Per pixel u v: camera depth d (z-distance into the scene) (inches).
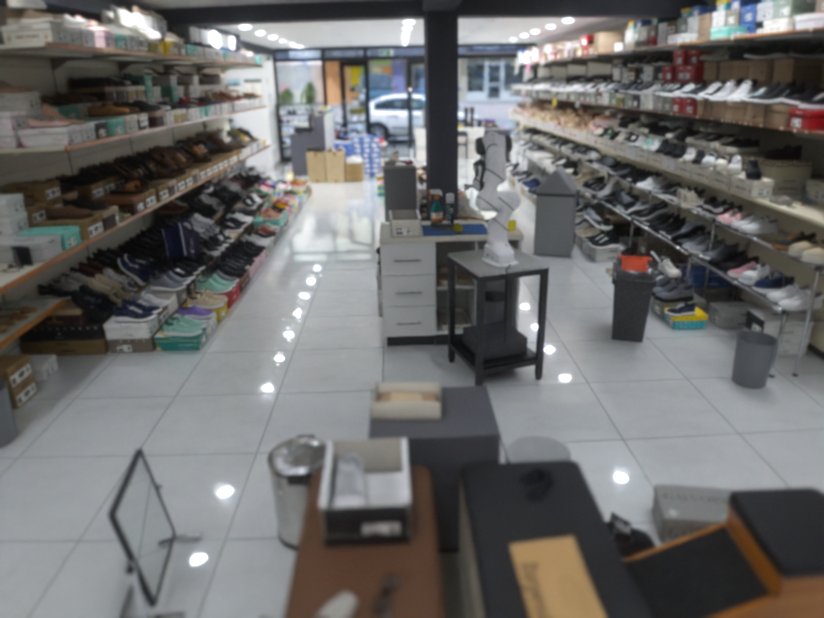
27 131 138.42
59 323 155.17
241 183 308.04
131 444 118.26
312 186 407.37
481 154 132.16
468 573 74.11
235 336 168.54
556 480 76.91
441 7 199.99
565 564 62.97
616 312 157.07
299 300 195.21
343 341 163.78
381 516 65.61
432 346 159.49
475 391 93.83
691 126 223.41
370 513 65.38
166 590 83.24
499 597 59.59
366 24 317.62
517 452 97.71
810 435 115.30
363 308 187.06
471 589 70.96
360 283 210.09
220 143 290.82
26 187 150.91
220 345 162.93
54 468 110.76
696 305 172.58
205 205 250.74
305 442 90.79
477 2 225.75
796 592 65.88
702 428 119.17
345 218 309.64
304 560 64.93
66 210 148.81
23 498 102.38
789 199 148.55
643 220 217.24
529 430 120.48
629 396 132.13
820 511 72.07
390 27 339.30
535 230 235.09
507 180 410.77
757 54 168.01
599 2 226.76
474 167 148.26
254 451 115.56
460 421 85.72
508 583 61.20
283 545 91.61
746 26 180.92
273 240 258.28
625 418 123.66
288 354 156.69
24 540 92.51
